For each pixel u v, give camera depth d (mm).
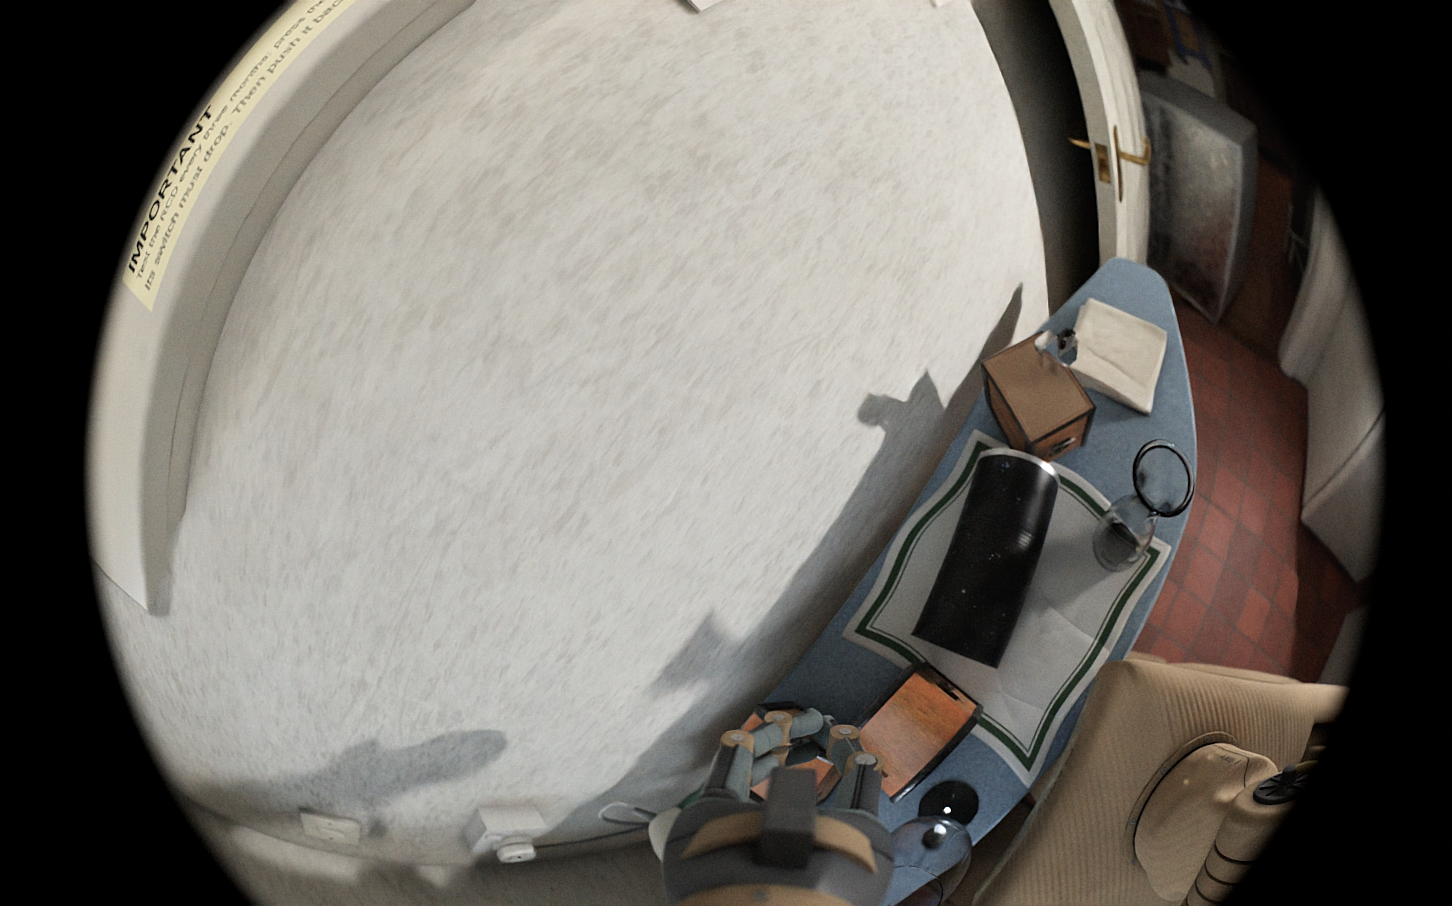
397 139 112
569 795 430
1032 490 354
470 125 133
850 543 537
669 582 364
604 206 201
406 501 200
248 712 126
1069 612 356
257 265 88
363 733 216
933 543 483
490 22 99
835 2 186
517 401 223
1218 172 362
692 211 233
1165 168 600
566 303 216
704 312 272
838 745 179
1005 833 754
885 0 200
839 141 264
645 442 290
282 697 155
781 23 183
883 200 319
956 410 579
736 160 230
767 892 70
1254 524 586
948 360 503
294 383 130
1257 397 641
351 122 88
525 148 158
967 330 507
